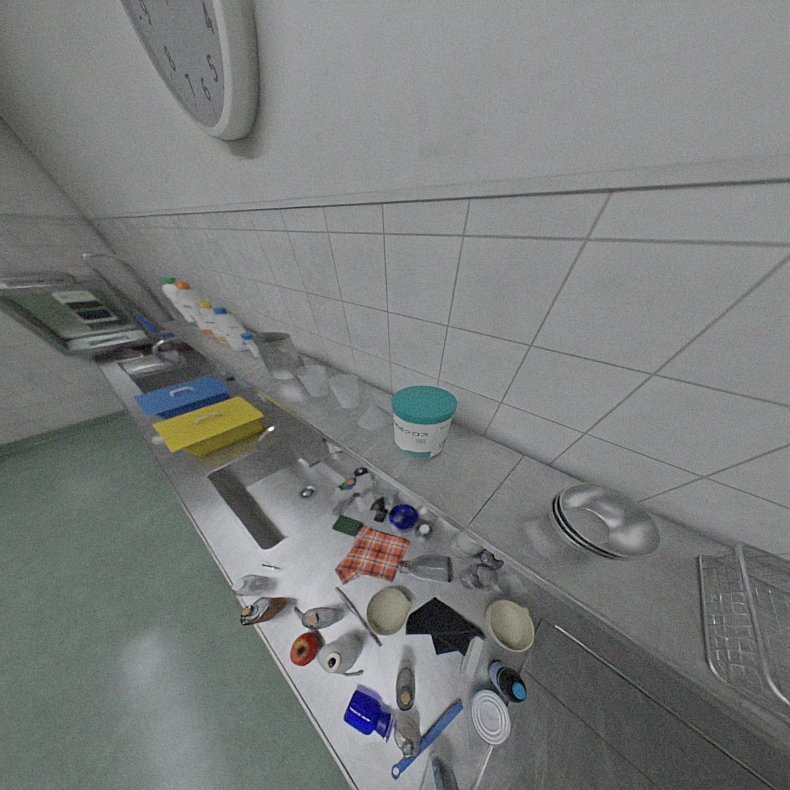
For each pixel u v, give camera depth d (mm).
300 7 264
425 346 481
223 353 862
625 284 248
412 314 448
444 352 460
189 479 1058
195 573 1405
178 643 1165
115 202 1092
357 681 593
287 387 685
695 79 163
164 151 598
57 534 1558
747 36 146
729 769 501
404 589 751
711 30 151
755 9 140
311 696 571
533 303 311
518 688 499
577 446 413
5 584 1334
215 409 1261
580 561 332
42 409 2096
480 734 511
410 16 221
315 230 460
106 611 1253
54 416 2172
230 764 905
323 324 667
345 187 367
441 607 707
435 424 382
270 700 1031
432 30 218
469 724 545
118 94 563
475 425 545
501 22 194
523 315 329
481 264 319
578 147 210
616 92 183
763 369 228
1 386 1875
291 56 299
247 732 964
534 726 538
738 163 170
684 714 567
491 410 483
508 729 513
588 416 365
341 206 392
